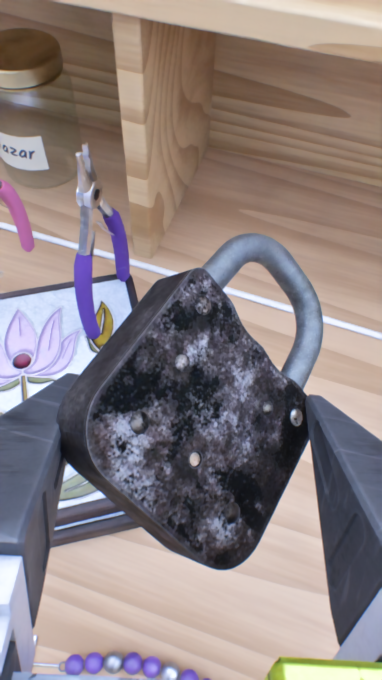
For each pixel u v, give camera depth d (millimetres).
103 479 109
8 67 361
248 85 419
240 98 431
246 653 255
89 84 470
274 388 140
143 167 327
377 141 421
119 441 110
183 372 122
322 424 132
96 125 498
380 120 406
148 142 316
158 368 118
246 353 135
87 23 423
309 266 400
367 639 97
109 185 450
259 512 132
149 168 332
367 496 105
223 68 415
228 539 125
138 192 346
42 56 370
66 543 280
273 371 141
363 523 102
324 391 339
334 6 219
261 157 470
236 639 258
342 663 75
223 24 231
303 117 426
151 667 243
